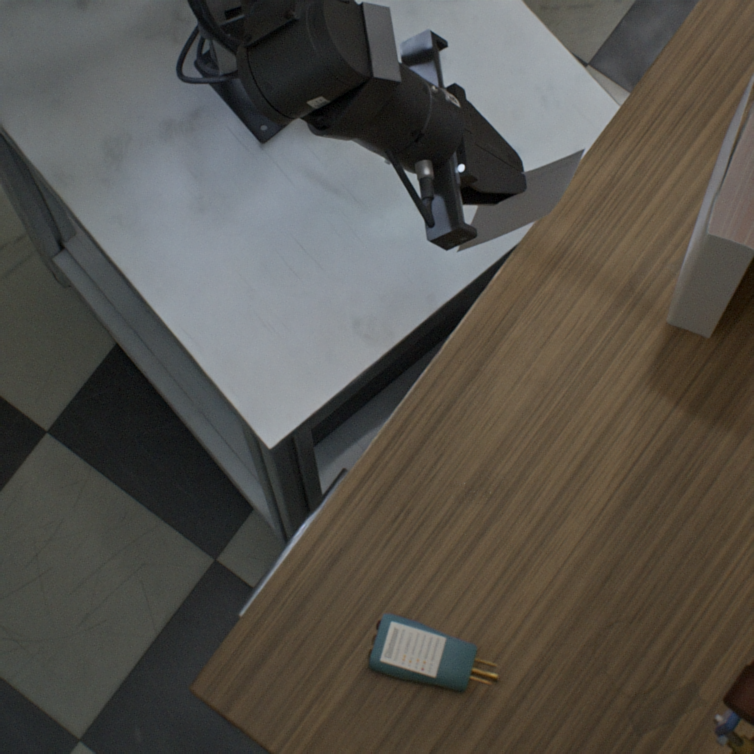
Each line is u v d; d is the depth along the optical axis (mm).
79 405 2458
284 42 1327
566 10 2589
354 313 1734
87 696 2363
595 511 1610
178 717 2355
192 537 2412
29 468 2438
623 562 1599
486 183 1457
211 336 1730
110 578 2400
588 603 1590
